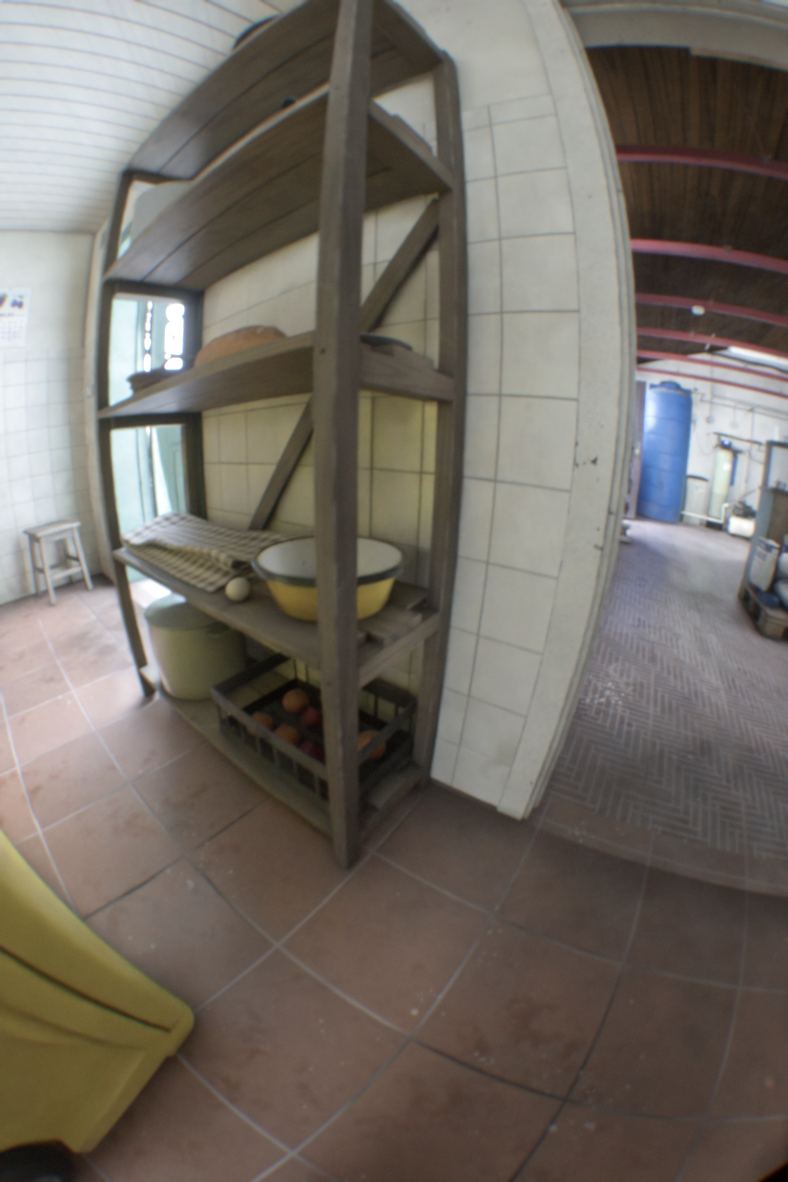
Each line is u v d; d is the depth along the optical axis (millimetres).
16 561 1871
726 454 4414
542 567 654
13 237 1120
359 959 498
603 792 851
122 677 1300
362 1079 270
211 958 462
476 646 780
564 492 595
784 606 1634
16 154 540
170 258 710
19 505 1820
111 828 697
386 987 443
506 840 754
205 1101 187
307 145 370
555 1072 238
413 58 313
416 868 699
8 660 1279
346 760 578
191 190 446
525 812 805
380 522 839
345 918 583
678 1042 204
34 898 211
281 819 814
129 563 931
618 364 469
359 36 185
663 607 2011
